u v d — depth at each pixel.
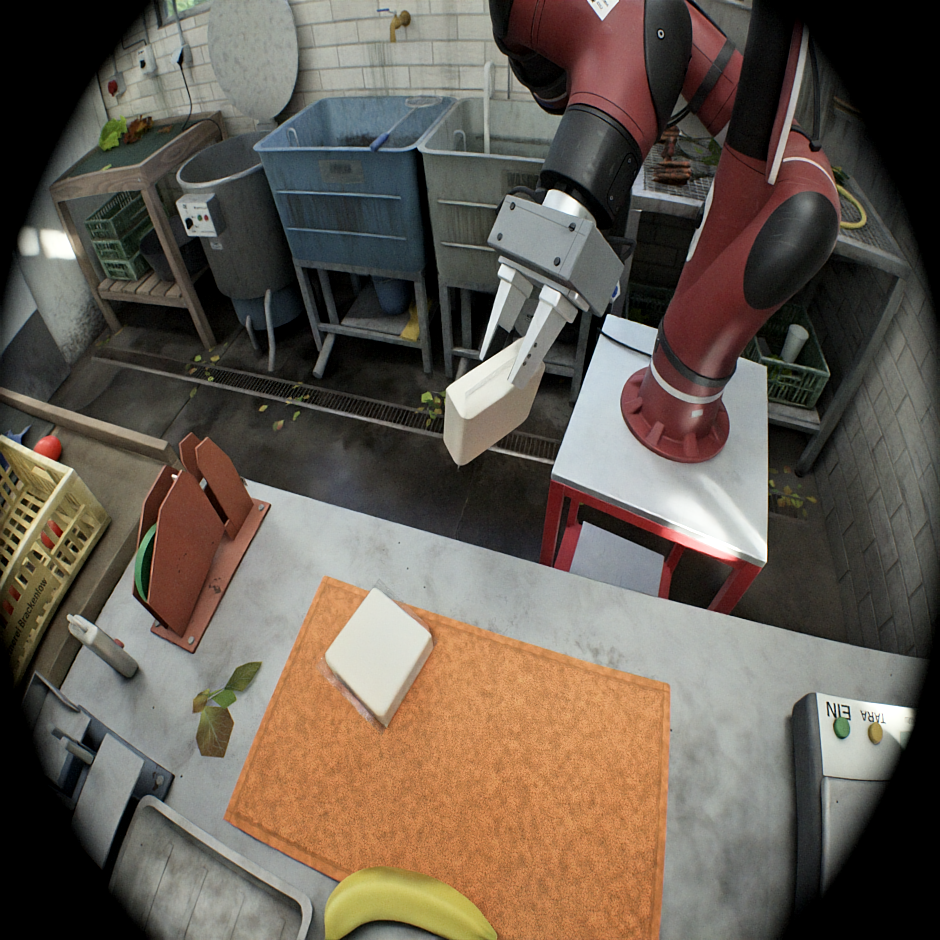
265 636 0.589
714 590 1.544
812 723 0.439
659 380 0.735
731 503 0.698
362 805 0.472
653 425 0.774
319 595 0.615
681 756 0.487
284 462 1.963
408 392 2.180
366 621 0.552
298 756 0.501
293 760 0.498
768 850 0.422
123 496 0.734
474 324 2.465
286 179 1.718
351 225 1.784
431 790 0.479
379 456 1.958
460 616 0.596
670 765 0.483
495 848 0.445
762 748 0.482
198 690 0.549
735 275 0.559
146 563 0.521
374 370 2.283
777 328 2.029
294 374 2.294
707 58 0.590
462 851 0.445
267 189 1.915
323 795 0.478
